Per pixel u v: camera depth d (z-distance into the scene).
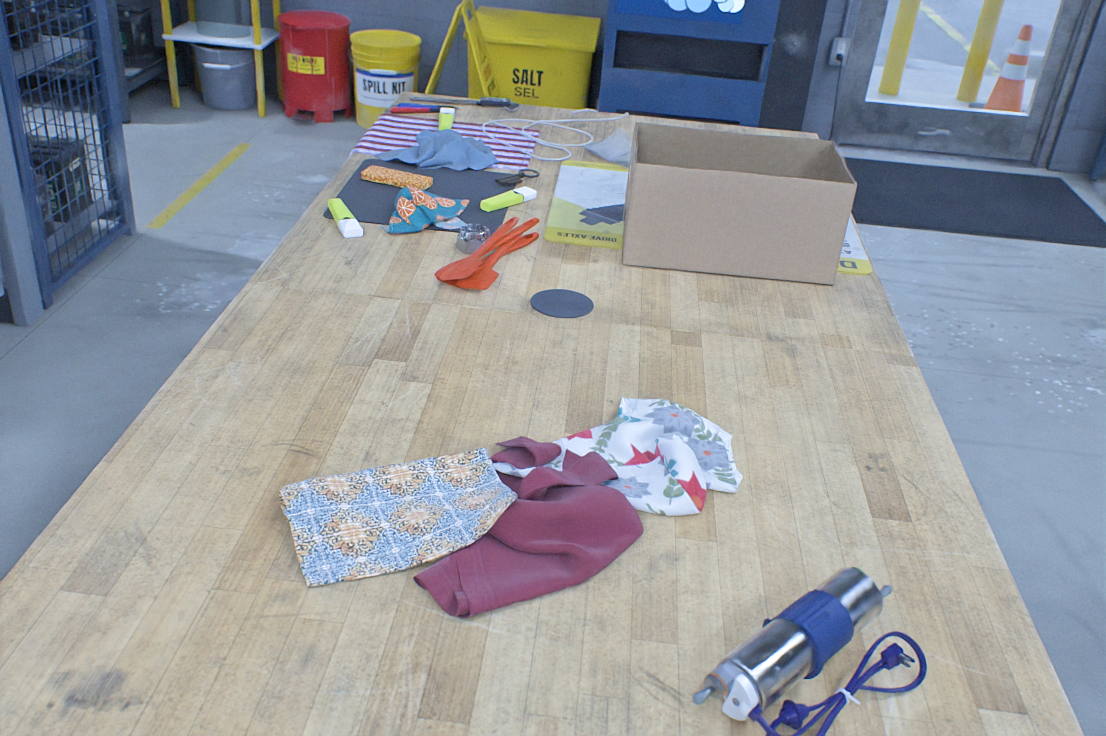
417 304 1.439
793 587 0.992
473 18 4.221
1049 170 4.902
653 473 1.121
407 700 0.837
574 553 0.977
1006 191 4.570
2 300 2.877
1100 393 3.066
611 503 1.027
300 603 0.922
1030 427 2.868
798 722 0.831
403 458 1.122
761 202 1.540
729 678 0.838
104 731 0.791
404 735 0.807
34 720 0.795
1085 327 3.449
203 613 0.903
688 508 1.065
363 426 1.169
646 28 4.005
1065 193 4.604
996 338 3.328
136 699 0.818
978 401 2.969
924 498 1.135
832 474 1.161
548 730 0.822
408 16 4.803
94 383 2.689
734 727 0.840
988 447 2.762
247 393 1.210
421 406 1.215
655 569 0.998
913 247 3.945
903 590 1.001
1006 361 3.196
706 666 0.894
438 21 4.802
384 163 1.913
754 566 1.013
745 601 0.969
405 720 0.820
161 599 0.913
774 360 1.380
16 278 2.836
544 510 0.999
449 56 4.874
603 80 4.114
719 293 1.547
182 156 4.168
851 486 1.143
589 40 4.394
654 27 4.000
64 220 3.230
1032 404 2.979
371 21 4.828
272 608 0.914
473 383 1.269
